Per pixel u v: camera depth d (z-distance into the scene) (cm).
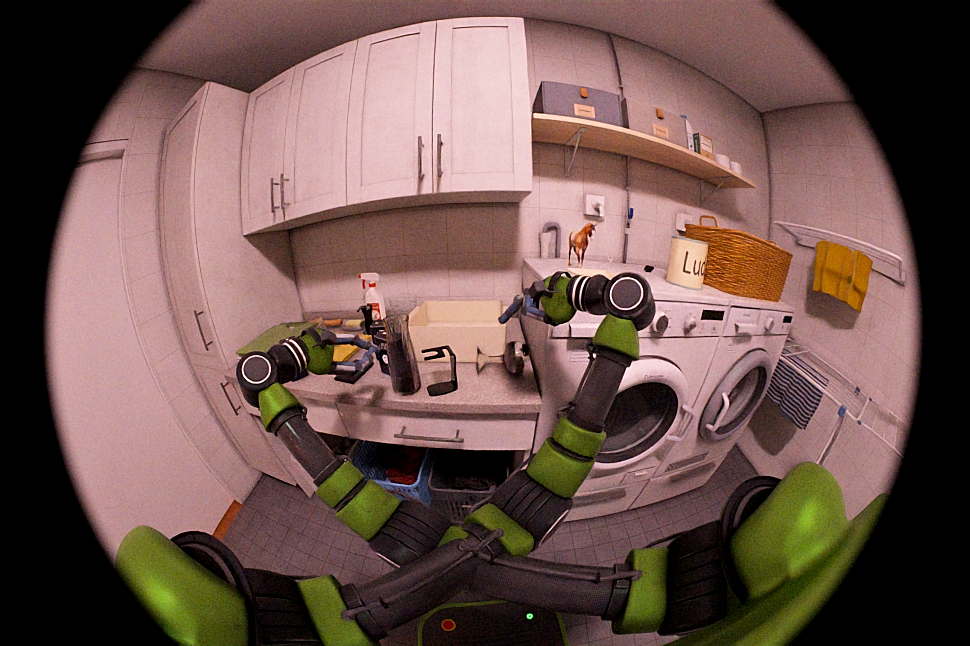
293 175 62.5
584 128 64.2
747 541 5.6
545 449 31.9
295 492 102.5
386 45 43.9
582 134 70.6
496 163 63.9
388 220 100.7
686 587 8.7
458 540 22.5
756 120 53.7
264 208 67.2
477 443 69.0
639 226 97.0
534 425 65.6
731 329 54.0
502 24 40.4
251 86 55.0
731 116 59.9
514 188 66.1
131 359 31.2
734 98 52.3
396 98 54.3
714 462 83.9
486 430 66.7
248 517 74.2
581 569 16.9
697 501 87.7
